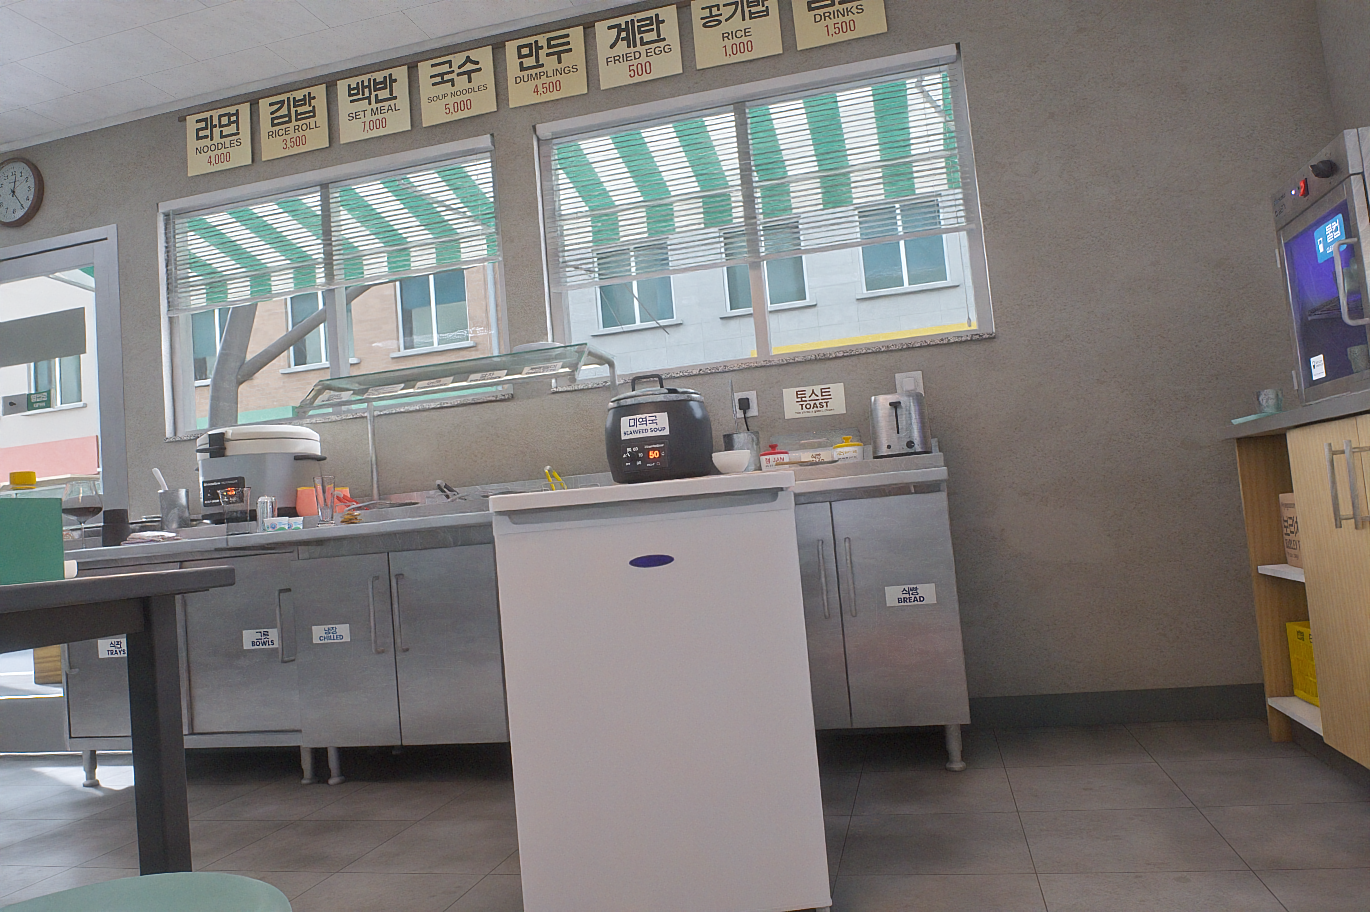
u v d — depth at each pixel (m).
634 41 3.555
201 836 2.684
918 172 3.311
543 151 3.665
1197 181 3.079
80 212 4.176
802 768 1.795
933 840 2.160
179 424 4.054
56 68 3.689
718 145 3.502
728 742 1.789
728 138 3.484
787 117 3.431
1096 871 1.892
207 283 4.012
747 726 1.793
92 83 3.835
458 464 3.668
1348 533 1.999
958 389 3.232
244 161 3.952
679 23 3.536
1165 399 3.073
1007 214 3.220
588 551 1.797
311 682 3.126
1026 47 3.229
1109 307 3.127
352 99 3.839
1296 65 3.021
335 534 2.802
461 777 3.135
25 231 4.249
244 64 3.814
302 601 3.148
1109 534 3.095
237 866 2.393
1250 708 2.960
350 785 3.148
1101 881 1.841
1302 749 2.569
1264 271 3.018
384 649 3.067
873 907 1.826
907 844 2.151
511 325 3.642
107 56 3.644
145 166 4.100
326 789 3.119
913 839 2.179
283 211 3.951
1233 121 3.060
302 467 3.414
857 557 2.748
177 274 4.062
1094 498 3.111
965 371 3.230
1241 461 2.724
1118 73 3.153
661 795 1.772
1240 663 2.982
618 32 3.572
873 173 3.353
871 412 2.941
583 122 3.602
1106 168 3.149
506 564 1.784
